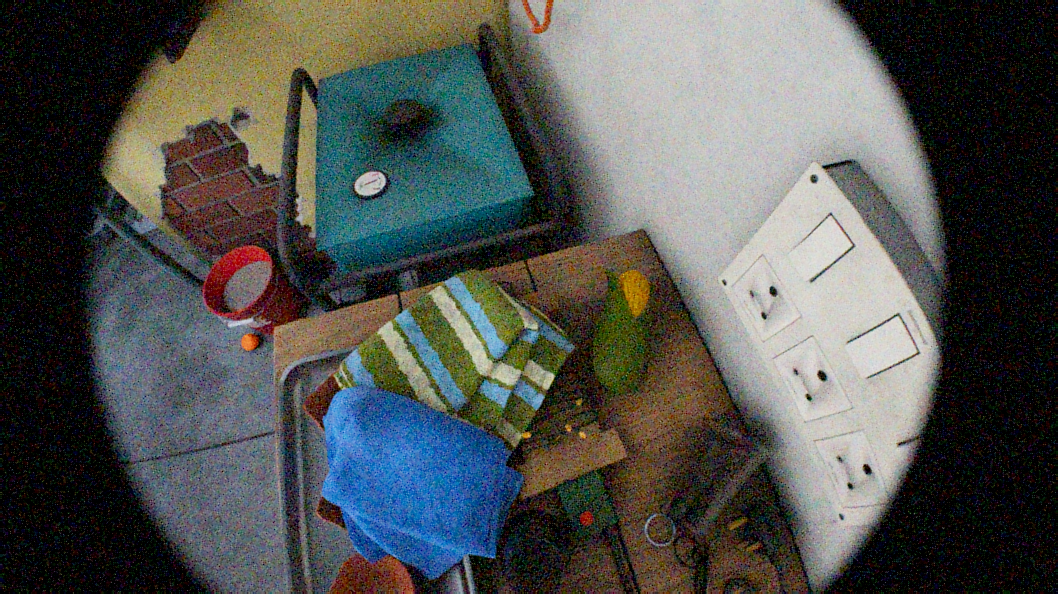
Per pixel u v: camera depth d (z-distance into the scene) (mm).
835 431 218
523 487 350
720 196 335
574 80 593
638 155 463
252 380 1247
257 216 1168
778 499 346
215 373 1263
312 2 705
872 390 185
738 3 242
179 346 1317
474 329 381
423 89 707
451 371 369
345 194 590
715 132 316
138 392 1233
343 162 624
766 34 230
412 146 633
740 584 307
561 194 547
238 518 1040
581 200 726
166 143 847
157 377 1260
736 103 281
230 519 1037
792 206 216
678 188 398
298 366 413
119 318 1387
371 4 748
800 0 192
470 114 664
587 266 476
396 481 322
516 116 1092
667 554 329
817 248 204
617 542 337
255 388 1234
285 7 694
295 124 631
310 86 777
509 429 368
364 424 308
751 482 353
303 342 445
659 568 324
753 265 264
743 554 323
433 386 362
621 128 486
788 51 218
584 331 436
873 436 187
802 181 203
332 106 700
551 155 556
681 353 419
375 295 704
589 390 405
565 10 540
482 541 311
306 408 378
